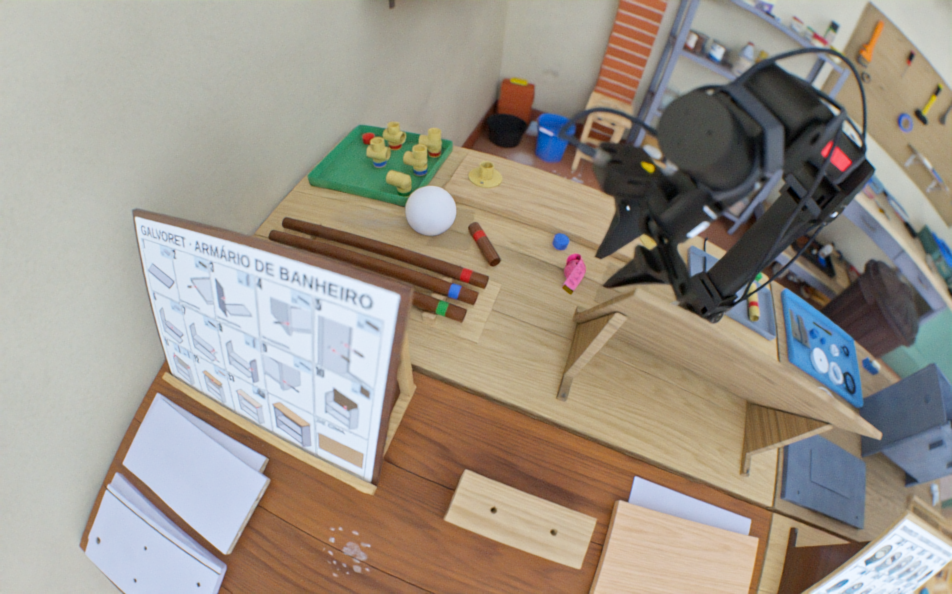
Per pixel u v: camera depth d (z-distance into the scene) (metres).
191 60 0.366
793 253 1.454
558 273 0.658
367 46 0.727
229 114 0.501
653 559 0.445
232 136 0.537
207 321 0.436
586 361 0.504
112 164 0.349
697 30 1.058
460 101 1.512
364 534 0.490
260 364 0.441
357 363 0.377
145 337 0.545
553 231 0.691
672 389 0.566
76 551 0.458
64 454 0.419
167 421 0.523
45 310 0.334
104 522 0.452
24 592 0.323
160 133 0.398
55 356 0.371
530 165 1.955
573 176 1.926
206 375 0.514
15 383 0.308
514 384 0.574
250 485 0.487
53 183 0.274
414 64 0.978
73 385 0.417
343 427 0.449
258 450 0.537
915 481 0.392
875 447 0.443
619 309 0.380
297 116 0.664
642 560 0.446
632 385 0.570
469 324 0.609
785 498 0.464
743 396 0.517
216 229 0.345
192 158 0.482
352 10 0.597
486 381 0.577
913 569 0.205
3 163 0.191
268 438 0.514
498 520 0.432
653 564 0.442
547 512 0.433
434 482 0.526
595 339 0.449
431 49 1.017
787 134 0.144
